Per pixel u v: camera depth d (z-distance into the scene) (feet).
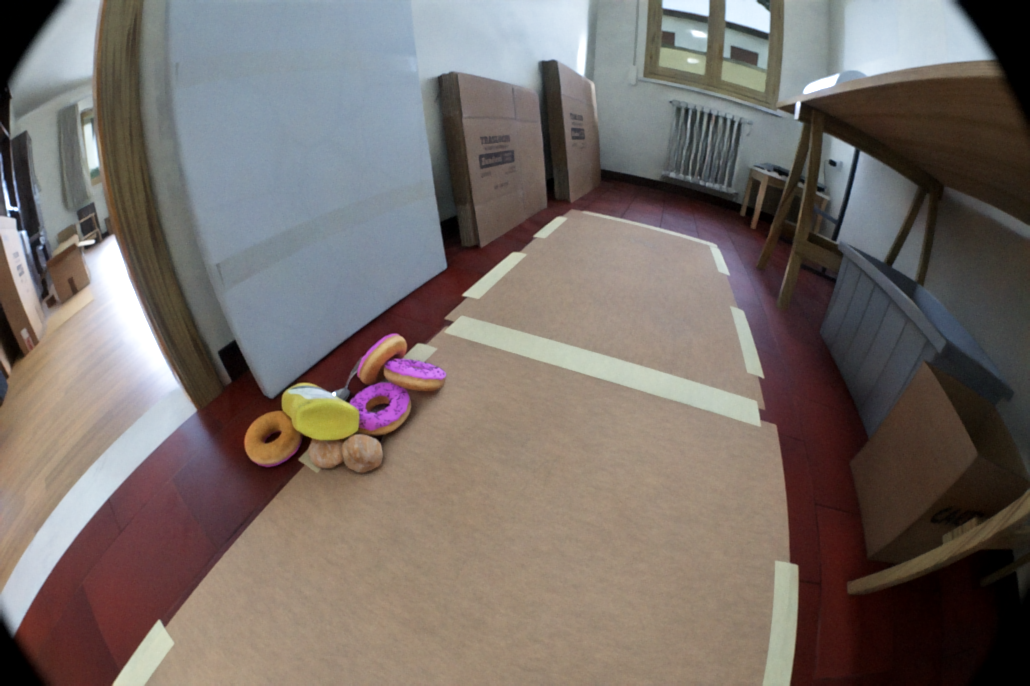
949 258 1.660
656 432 1.778
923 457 0.822
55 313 2.798
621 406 1.932
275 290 1.716
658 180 8.179
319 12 1.255
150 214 1.064
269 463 1.422
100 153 0.652
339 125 1.790
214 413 1.687
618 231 4.596
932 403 0.843
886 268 2.099
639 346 2.406
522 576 1.178
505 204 4.104
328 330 2.145
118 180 0.803
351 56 1.636
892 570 0.654
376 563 1.171
